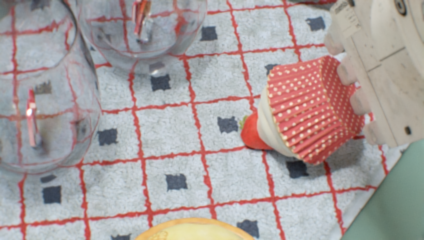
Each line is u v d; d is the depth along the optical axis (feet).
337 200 1.933
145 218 1.882
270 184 1.947
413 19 1.008
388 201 1.954
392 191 1.969
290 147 1.857
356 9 1.380
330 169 1.977
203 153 1.983
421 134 1.325
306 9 2.246
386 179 1.986
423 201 1.958
